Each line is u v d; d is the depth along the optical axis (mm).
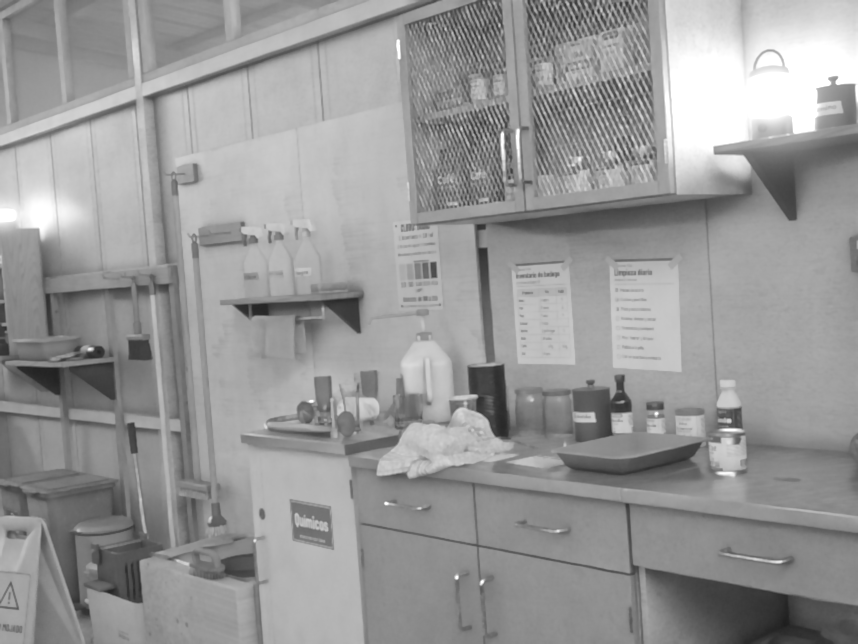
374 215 3694
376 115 3643
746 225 2667
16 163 5986
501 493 2589
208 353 4551
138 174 4993
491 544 2628
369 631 3009
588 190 2624
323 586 3207
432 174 3135
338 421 3168
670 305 2848
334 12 3791
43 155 5719
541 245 3157
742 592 2542
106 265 5302
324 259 3917
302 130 3949
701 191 2521
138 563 4418
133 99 4867
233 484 4493
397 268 3627
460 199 3054
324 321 3947
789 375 2616
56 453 5910
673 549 2239
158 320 4863
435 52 3147
